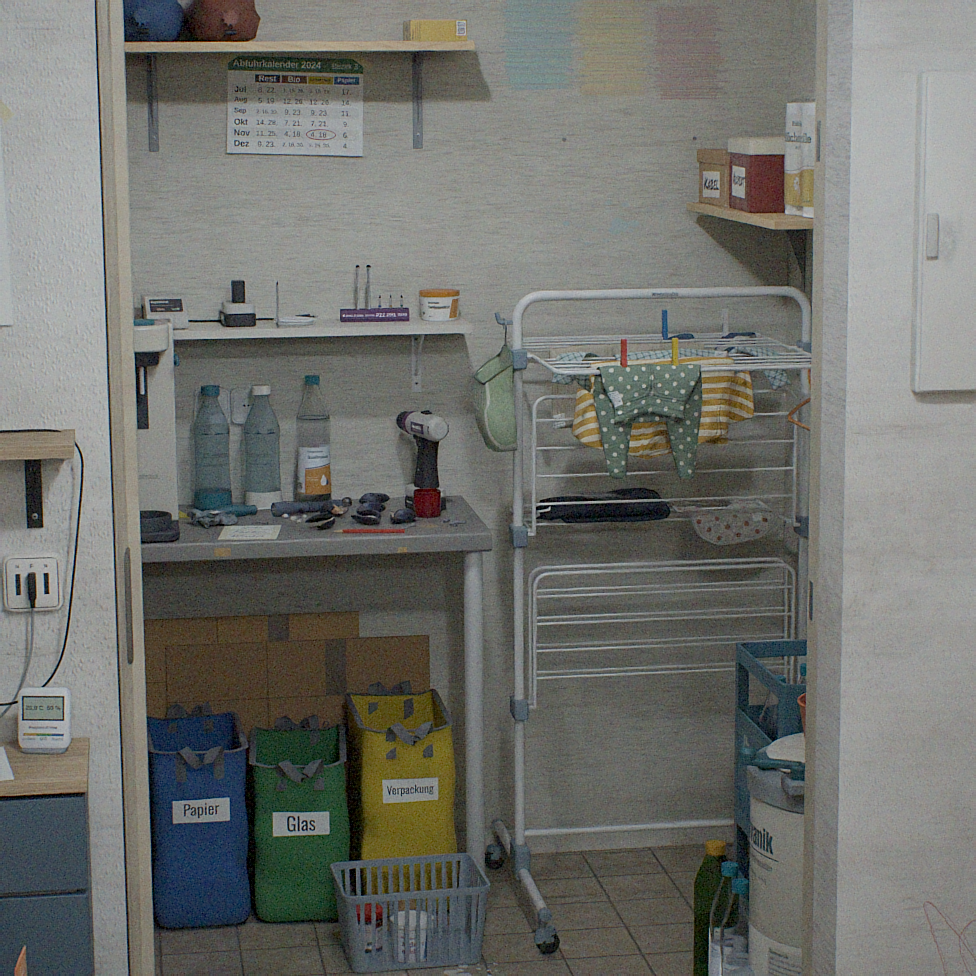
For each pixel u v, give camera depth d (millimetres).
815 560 3633
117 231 3396
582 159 5349
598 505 5218
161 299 5125
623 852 5601
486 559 5469
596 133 5344
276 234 5272
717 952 4619
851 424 3404
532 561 5487
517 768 5162
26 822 3094
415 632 5473
